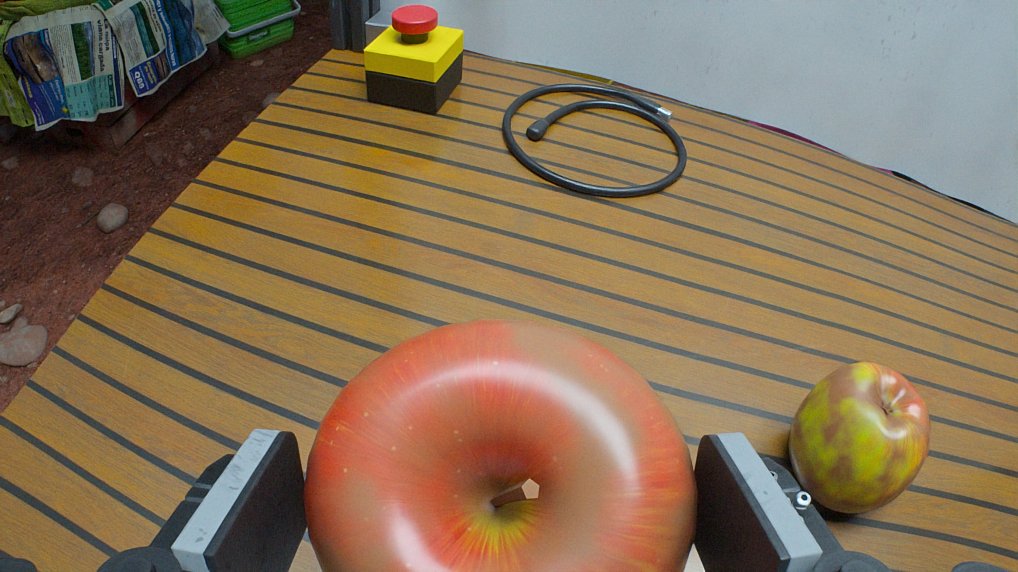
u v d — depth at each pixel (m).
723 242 0.425
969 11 0.386
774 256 0.420
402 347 0.098
